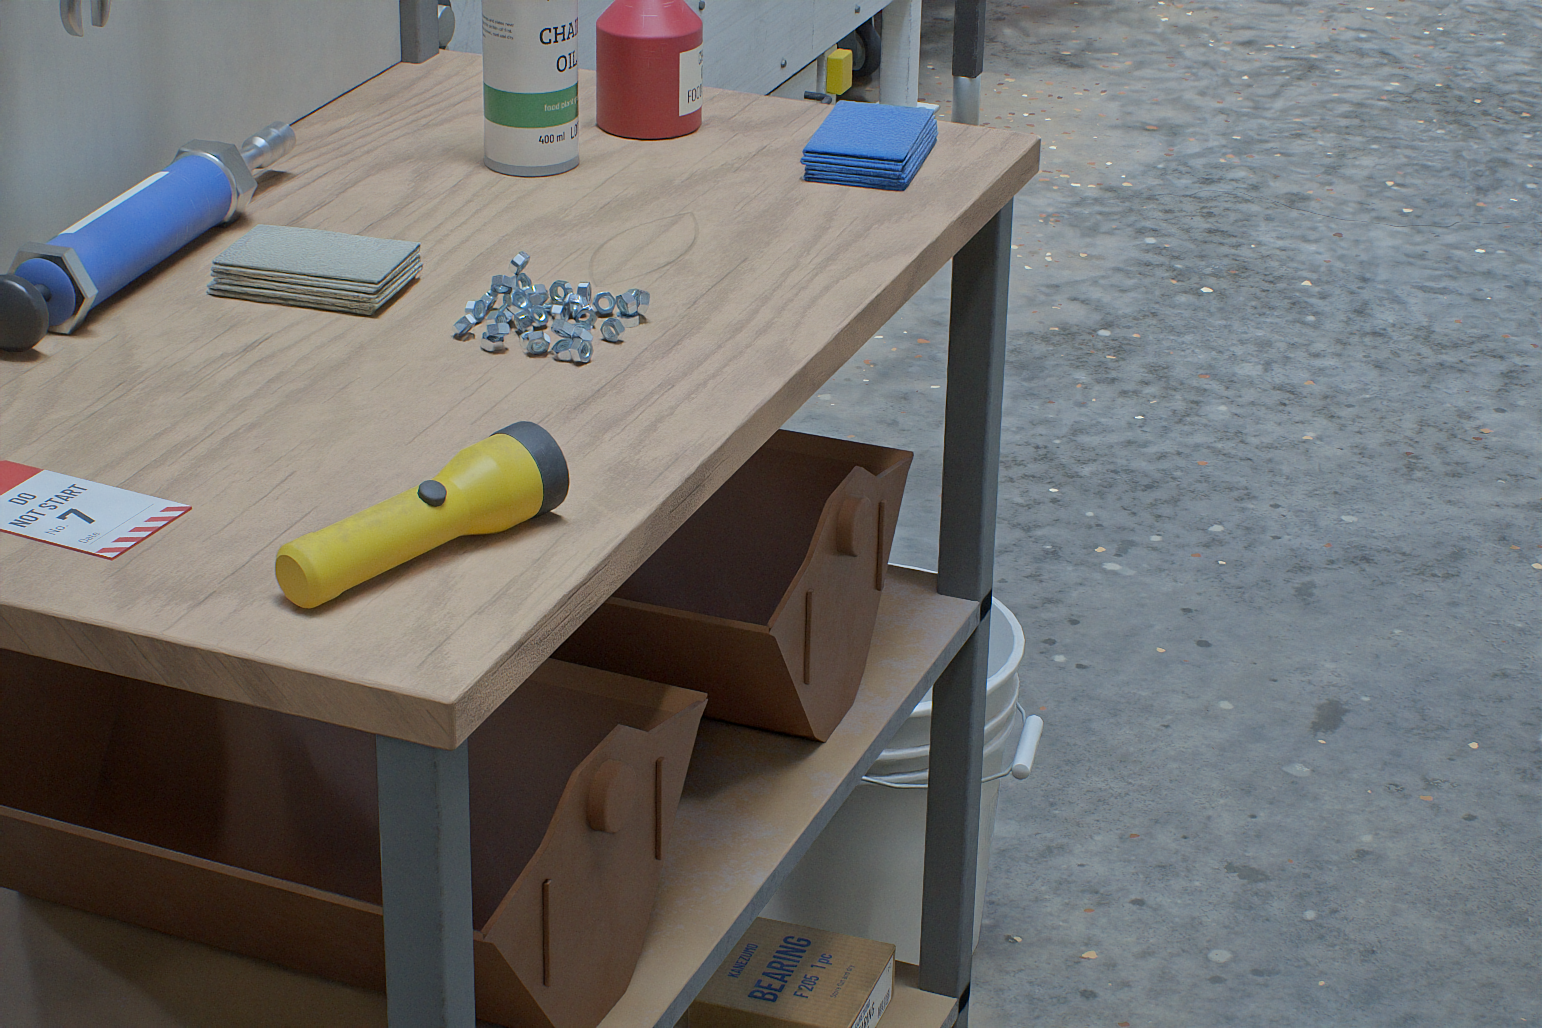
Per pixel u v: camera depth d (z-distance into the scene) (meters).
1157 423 3.979
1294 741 3.246
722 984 2.456
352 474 1.709
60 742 1.995
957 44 4.925
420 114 2.270
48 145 1.960
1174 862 3.028
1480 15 5.670
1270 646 3.436
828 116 2.206
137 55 2.037
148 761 2.038
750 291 1.965
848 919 2.762
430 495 1.596
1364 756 3.221
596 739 1.944
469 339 1.886
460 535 1.622
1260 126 5.066
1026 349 4.193
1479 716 3.301
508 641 1.538
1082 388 4.077
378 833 1.976
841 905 2.755
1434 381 4.121
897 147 2.148
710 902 1.991
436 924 1.556
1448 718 3.296
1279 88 5.251
